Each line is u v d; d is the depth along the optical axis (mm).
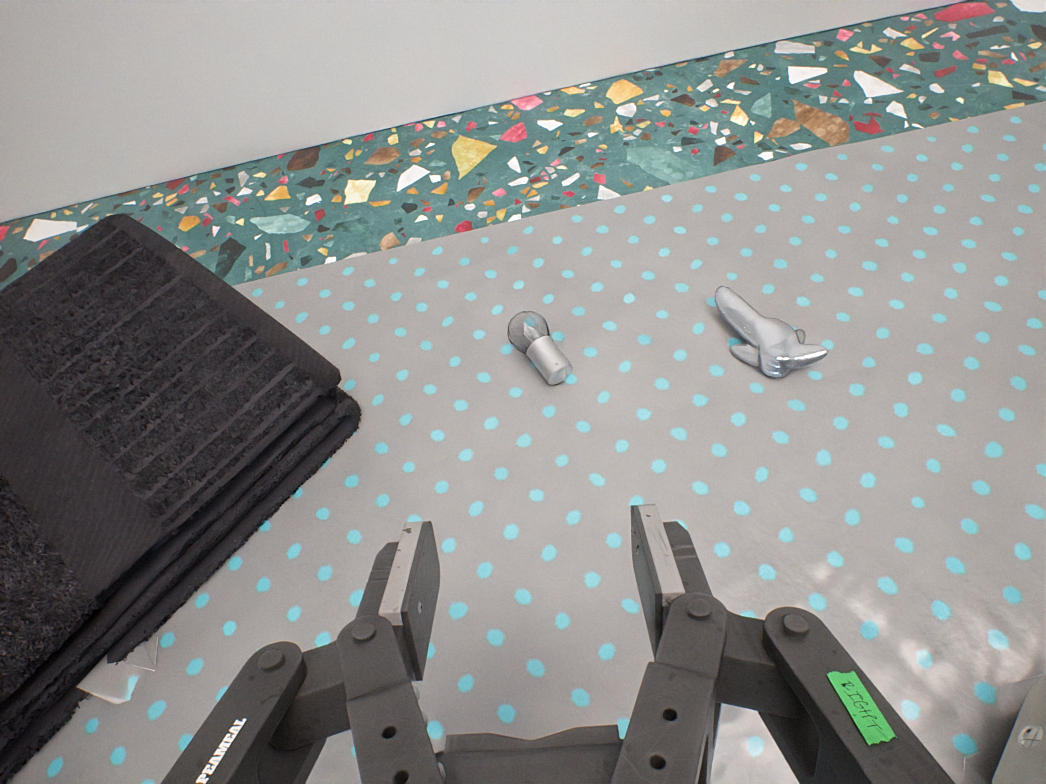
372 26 425
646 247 384
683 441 308
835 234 370
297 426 303
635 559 172
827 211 380
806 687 112
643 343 344
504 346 356
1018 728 207
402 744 104
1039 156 384
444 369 352
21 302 352
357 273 404
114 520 267
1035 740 210
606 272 377
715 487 294
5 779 257
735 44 485
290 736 129
